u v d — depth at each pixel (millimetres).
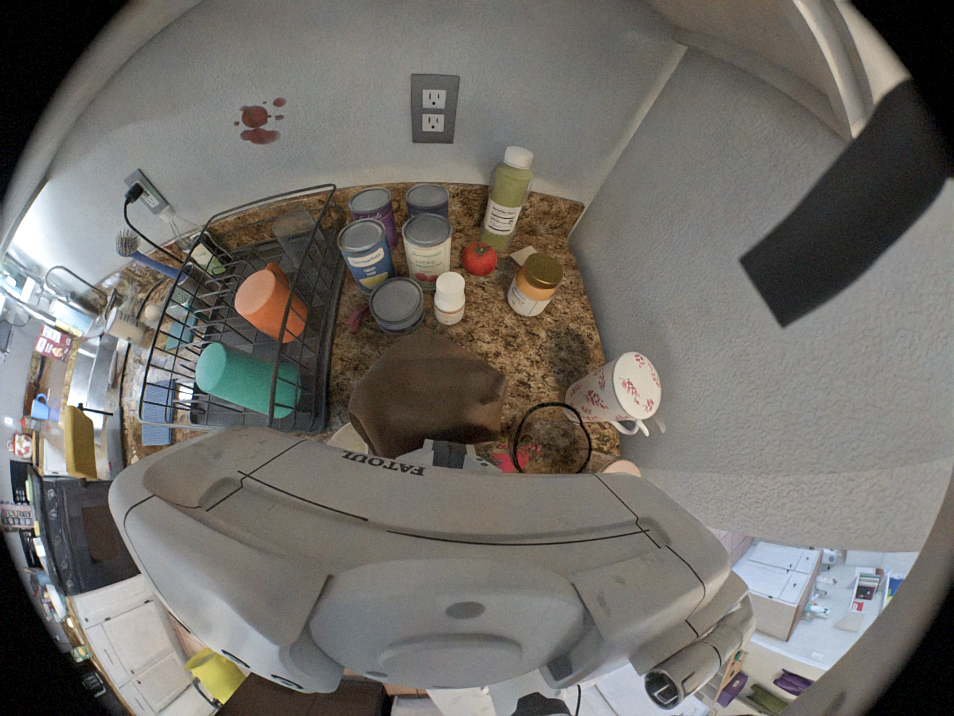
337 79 139
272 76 93
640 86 163
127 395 170
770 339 139
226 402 257
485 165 330
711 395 216
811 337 95
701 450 225
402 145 270
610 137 262
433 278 361
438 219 307
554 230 479
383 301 328
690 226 213
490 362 372
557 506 69
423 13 84
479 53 145
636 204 297
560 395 378
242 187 225
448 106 216
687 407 253
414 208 315
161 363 227
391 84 170
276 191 268
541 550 51
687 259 232
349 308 354
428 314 377
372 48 114
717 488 191
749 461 156
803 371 104
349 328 345
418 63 149
